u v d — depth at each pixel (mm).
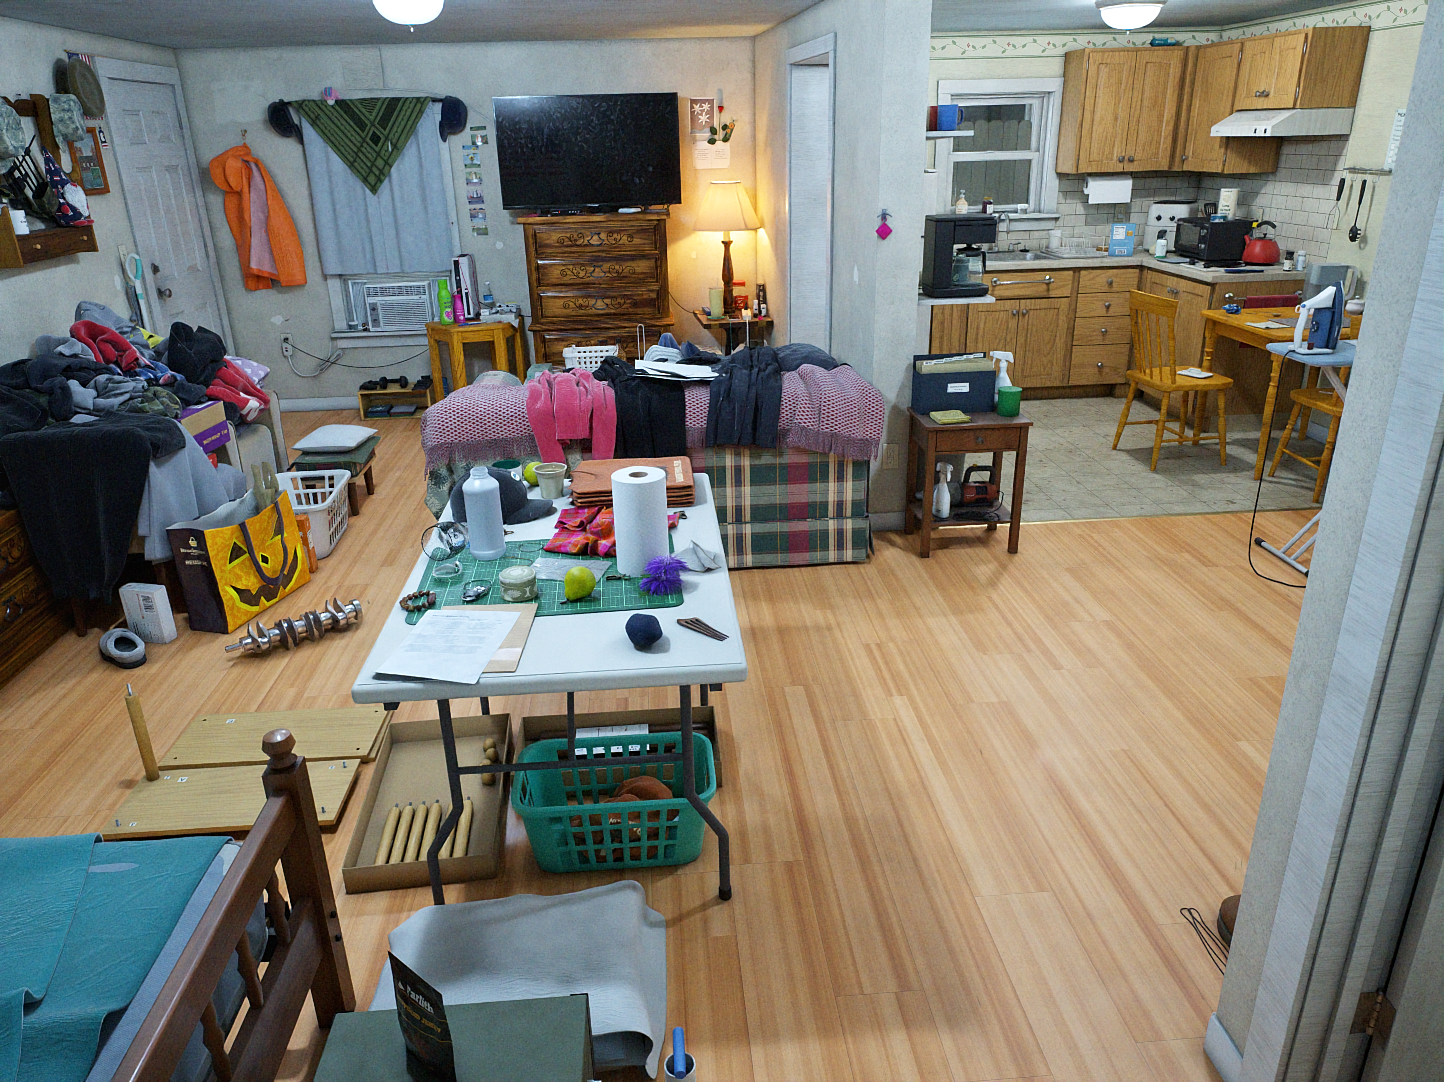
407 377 6926
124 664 3555
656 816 2558
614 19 5143
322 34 5521
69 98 4605
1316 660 1608
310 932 1949
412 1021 1555
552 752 2674
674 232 6700
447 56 6220
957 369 4204
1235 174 6401
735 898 2418
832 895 2419
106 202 5239
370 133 6244
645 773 2707
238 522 4014
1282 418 5921
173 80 6027
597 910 2188
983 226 4203
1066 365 6602
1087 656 3472
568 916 2159
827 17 4617
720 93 6408
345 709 3208
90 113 4873
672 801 2414
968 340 6475
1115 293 6431
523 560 2464
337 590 4142
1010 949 2246
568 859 2559
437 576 2349
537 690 1945
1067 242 6561
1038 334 6494
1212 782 2794
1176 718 3098
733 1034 2053
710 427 3971
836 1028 2060
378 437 5202
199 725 3141
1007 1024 2059
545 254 6249
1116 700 3203
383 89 6262
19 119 4144
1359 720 1490
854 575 4152
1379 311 1431
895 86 3928
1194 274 5755
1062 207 6819
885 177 4050
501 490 2679
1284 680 3291
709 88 6393
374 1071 1586
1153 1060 1971
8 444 3466
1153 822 2641
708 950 2266
